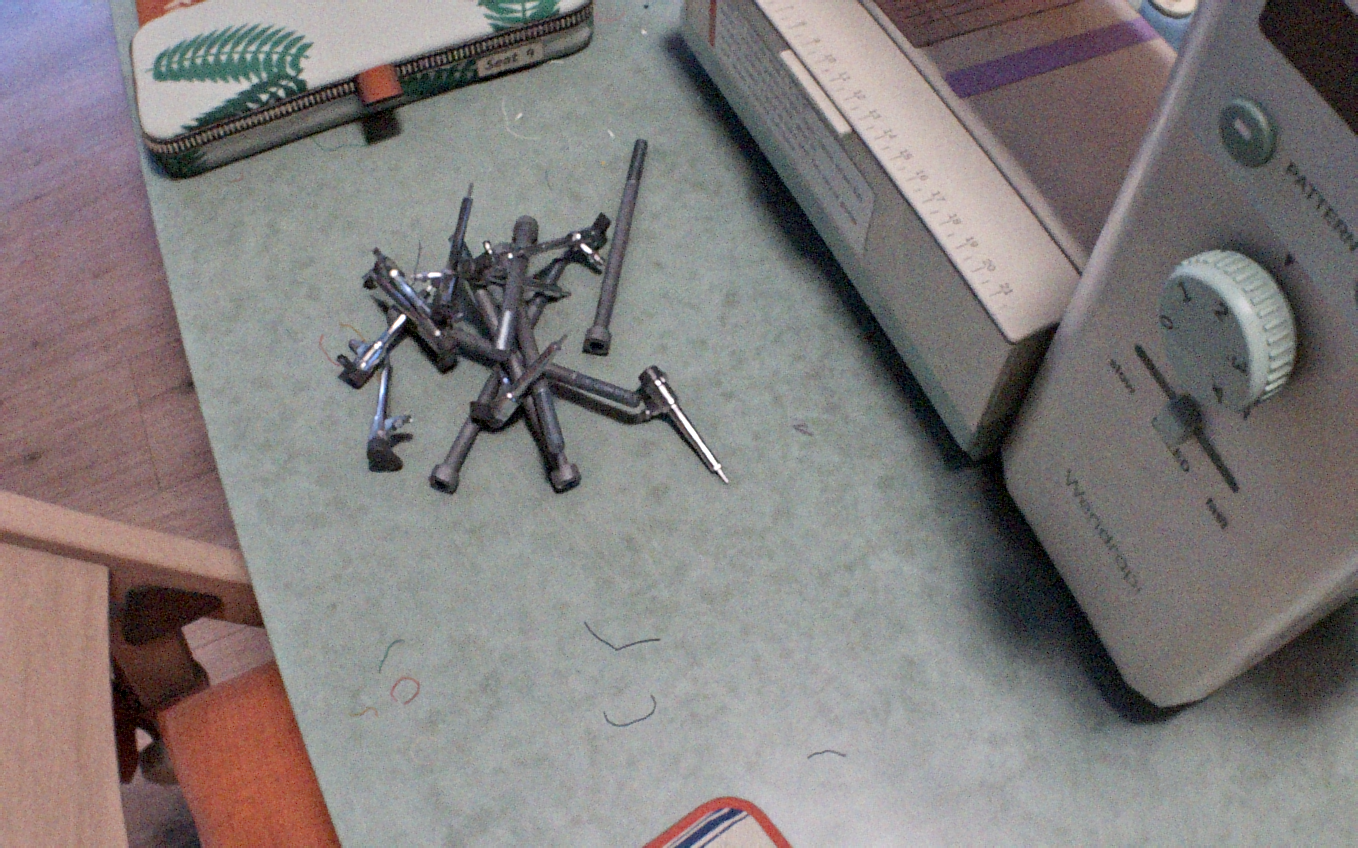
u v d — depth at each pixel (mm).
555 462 419
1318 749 368
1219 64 224
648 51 534
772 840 357
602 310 451
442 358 440
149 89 487
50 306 1380
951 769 372
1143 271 280
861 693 385
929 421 436
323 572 408
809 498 421
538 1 506
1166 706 360
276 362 452
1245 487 270
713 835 358
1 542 454
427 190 494
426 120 514
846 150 406
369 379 447
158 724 661
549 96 520
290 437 435
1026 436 373
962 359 384
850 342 453
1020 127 392
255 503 422
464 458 430
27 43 1637
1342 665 383
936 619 398
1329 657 385
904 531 414
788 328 457
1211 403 247
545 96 520
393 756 376
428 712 383
